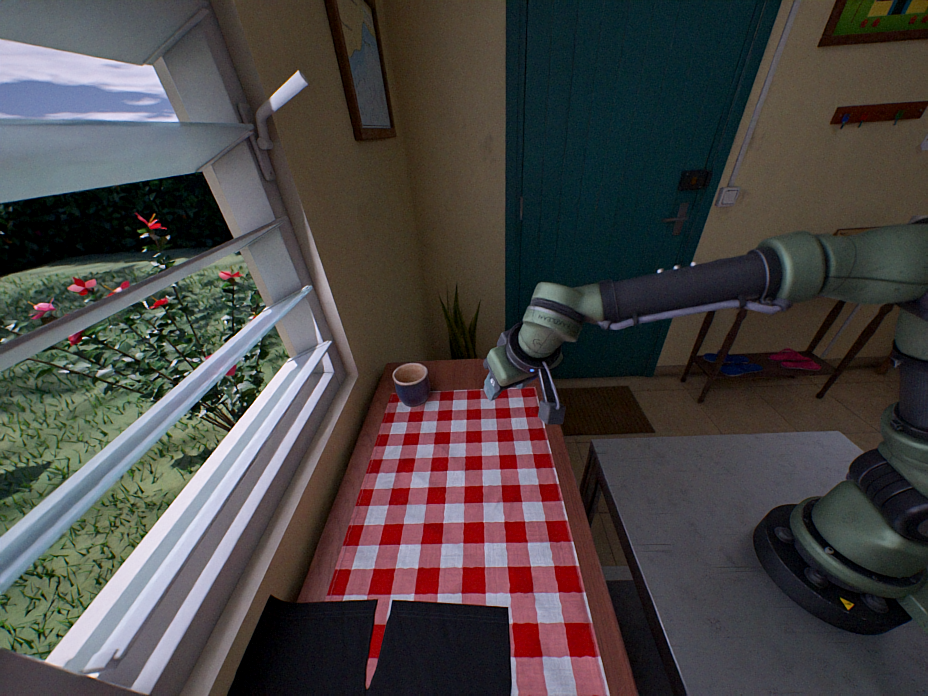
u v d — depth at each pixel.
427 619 0.446
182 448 1.897
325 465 0.621
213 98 0.456
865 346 2.053
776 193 1.546
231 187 0.522
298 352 0.710
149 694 0.319
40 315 1.402
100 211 5.898
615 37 1.236
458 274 1.787
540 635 0.427
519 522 0.551
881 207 1.580
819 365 1.879
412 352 1.422
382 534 0.547
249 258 0.634
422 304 1.712
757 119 1.372
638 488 0.650
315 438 0.640
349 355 0.769
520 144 1.436
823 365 1.877
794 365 1.871
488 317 1.942
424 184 1.530
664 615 0.482
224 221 5.990
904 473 0.364
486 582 0.481
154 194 5.596
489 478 0.623
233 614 0.407
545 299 0.329
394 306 1.161
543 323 0.322
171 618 0.369
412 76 1.304
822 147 1.438
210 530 0.451
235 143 0.476
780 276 0.267
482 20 1.211
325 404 0.694
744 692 0.414
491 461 0.655
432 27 1.222
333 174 0.711
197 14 0.398
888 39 1.221
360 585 0.487
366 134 0.874
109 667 0.271
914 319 0.287
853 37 1.218
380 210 1.044
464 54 1.266
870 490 0.409
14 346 0.219
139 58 0.414
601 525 1.404
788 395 1.974
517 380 0.435
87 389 2.458
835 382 2.043
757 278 0.275
